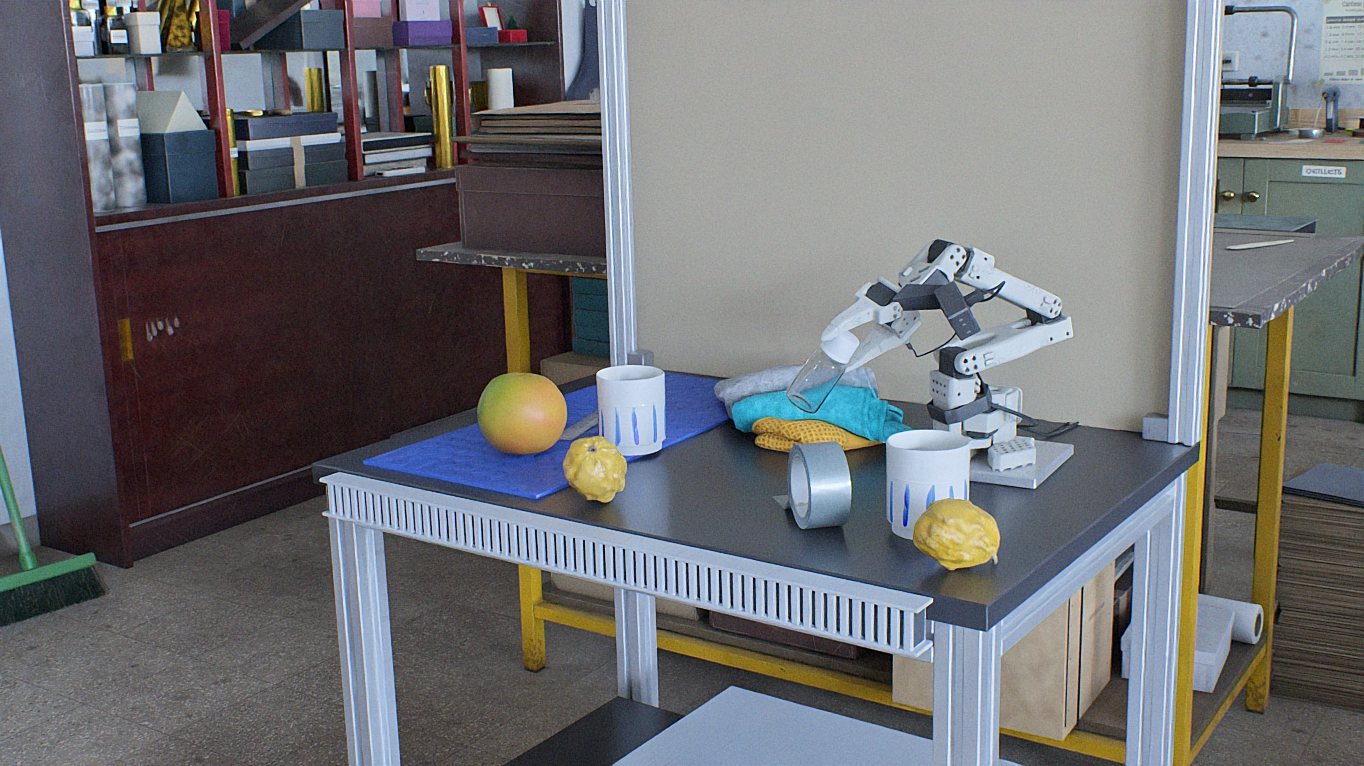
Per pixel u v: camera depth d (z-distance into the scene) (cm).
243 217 375.9
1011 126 178.6
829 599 130.8
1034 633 223.1
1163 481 162.4
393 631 314.7
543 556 150.3
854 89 189.9
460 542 156.9
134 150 356.9
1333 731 259.1
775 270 202.2
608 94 209.8
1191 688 219.3
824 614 131.8
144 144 361.9
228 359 376.4
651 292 215.3
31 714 279.9
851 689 250.9
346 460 174.2
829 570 134.3
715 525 147.5
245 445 383.8
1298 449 429.1
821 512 142.3
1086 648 230.7
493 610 324.8
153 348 357.4
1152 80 167.8
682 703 277.0
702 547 141.8
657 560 141.5
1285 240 248.2
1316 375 454.8
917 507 140.1
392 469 169.9
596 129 251.4
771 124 198.0
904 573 133.1
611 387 169.5
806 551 139.4
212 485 376.2
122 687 290.7
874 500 154.0
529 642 291.0
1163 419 172.0
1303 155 441.7
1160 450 169.1
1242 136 464.6
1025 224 180.0
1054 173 176.6
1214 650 238.2
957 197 184.5
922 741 187.2
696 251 209.2
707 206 206.6
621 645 224.8
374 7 414.9
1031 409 184.3
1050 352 181.3
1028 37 175.2
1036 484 156.2
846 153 192.3
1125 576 267.0
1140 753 179.3
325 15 392.5
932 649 130.4
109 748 265.4
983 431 159.7
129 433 354.2
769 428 172.1
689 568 139.4
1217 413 309.5
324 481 167.9
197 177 366.7
